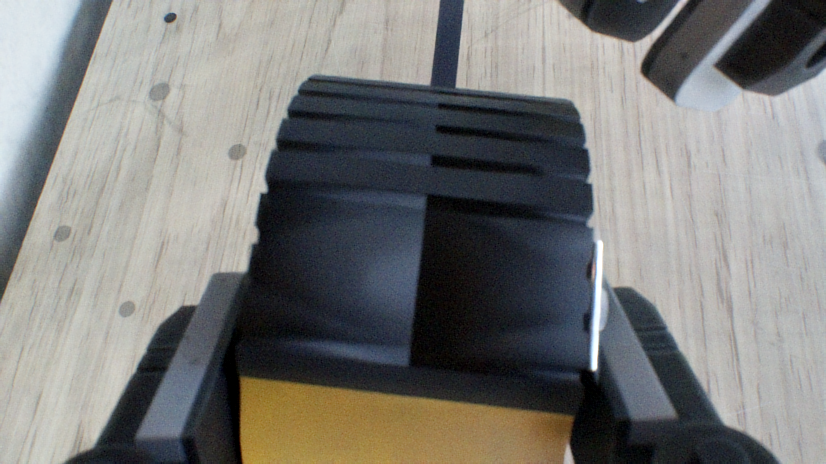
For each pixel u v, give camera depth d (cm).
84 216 29.4
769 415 21.7
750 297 23.5
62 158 31.1
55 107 35.8
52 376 26.1
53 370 26.2
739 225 24.7
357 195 8.3
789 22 7.5
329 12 32.7
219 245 27.7
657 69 8.2
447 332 7.9
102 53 33.8
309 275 8.0
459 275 8.0
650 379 7.6
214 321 9.0
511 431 8.3
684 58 7.9
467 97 10.0
